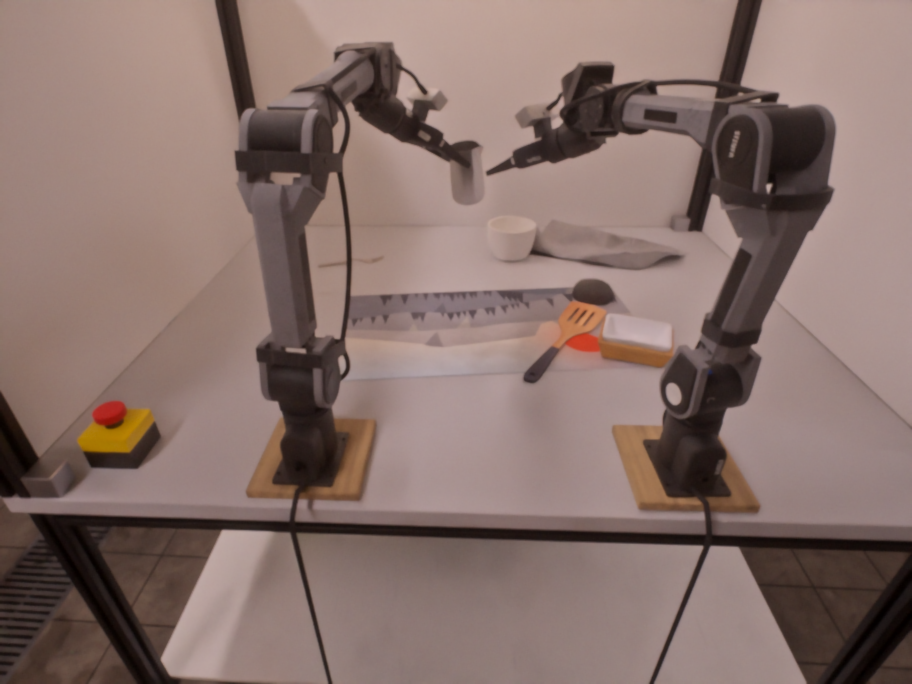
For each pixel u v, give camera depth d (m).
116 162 0.900
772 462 0.720
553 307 1.103
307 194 0.549
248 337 1.020
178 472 0.719
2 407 0.639
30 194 0.723
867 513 0.645
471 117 1.381
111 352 0.895
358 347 0.980
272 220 0.546
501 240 1.277
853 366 0.893
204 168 1.203
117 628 0.860
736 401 0.622
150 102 0.994
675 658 1.026
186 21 1.116
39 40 0.734
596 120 0.713
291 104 0.565
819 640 1.275
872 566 1.442
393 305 1.120
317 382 0.625
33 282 0.730
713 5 1.225
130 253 0.942
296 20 1.283
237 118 1.371
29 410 0.727
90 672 1.235
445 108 1.373
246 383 0.891
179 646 1.058
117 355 0.910
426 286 1.200
